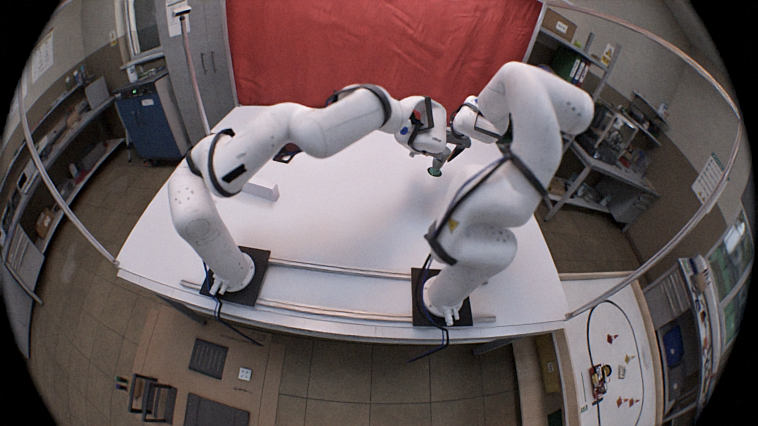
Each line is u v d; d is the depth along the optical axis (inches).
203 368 37.14
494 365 46.31
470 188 12.79
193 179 15.80
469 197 13.13
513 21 33.99
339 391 40.37
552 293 27.85
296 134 15.62
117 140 73.23
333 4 35.02
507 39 37.30
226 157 14.51
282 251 27.48
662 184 62.22
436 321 23.28
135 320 38.44
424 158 44.04
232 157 14.61
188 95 54.47
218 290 21.87
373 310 24.39
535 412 33.48
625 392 21.95
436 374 44.60
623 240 83.53
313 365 43.15
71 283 34.75
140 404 25.85
